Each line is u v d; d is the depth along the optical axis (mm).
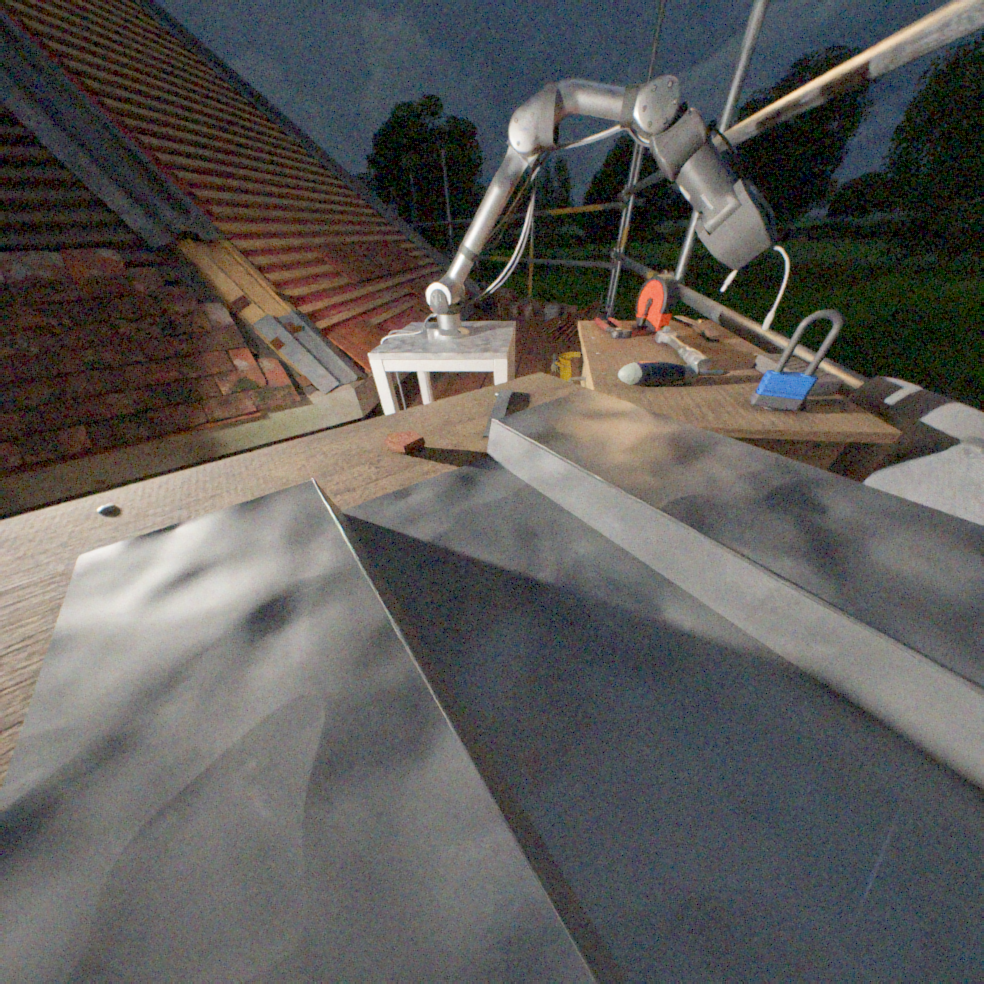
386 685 85
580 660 113
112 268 1262
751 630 118
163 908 58
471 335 928
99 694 86
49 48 1467
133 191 1338
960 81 27259
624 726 98
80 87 1485
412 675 87
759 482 147
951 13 468
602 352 733
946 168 29243
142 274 1309
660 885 74
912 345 10622
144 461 1270
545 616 127
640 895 73
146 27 2130
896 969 65
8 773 73
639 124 567
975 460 404
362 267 2262
